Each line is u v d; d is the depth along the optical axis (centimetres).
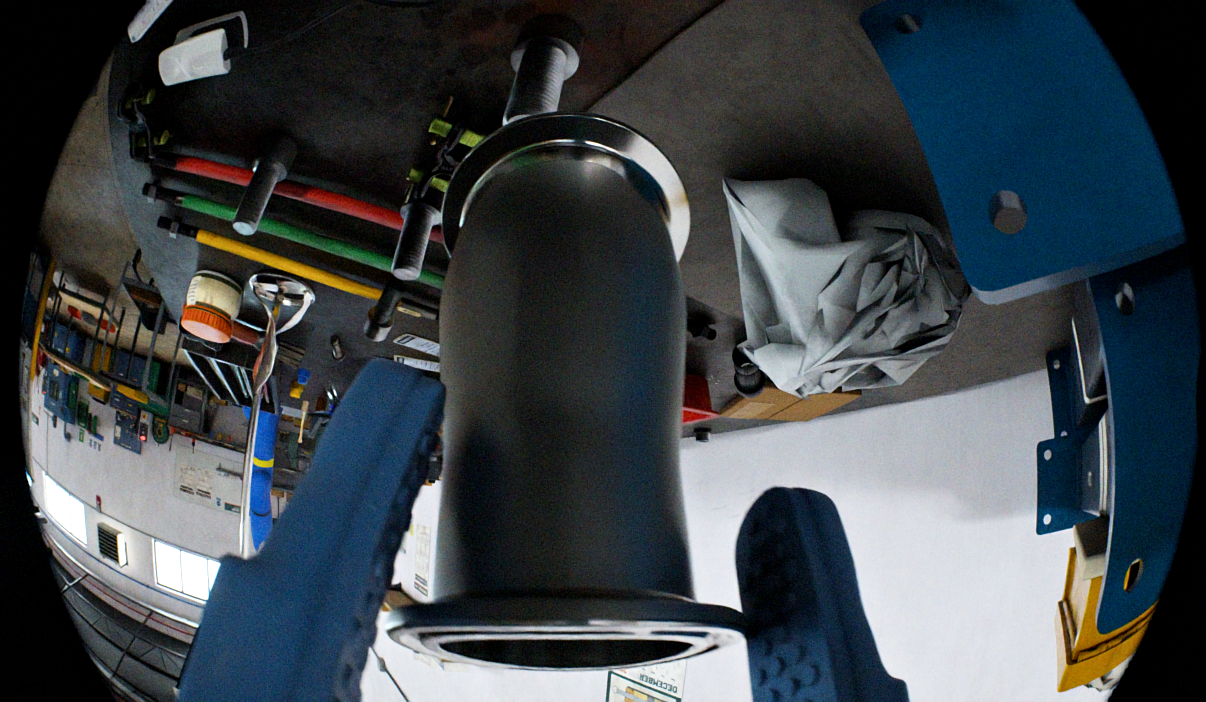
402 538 5.1
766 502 7.3
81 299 187.5
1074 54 5.4
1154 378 6.6
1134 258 5.6
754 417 86.8
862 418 87.9
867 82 18.3
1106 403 27.8
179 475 495.3
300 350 64.0
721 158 26.3
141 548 404.1
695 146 25.5
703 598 108.0
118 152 16.6
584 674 133.6
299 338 62.7
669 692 106.3
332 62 18.4
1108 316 9.1
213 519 524.4
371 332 45.4
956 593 61.5
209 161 22.6
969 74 10.2
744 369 54.7
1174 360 5.3
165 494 468.9
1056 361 45.0
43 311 125.6
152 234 30.5
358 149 25.9
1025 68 8.0
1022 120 8.6
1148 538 5.2
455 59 19.8
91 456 355.2
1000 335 43.9
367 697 378.1
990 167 9.9
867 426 86.6
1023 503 55.5
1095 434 25.9
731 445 113.5
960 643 56.7
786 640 5.5
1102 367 19.4
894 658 66.6
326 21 15.4
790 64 18.5
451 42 18.7
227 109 19.1
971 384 62.6
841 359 24.4
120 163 18.0
